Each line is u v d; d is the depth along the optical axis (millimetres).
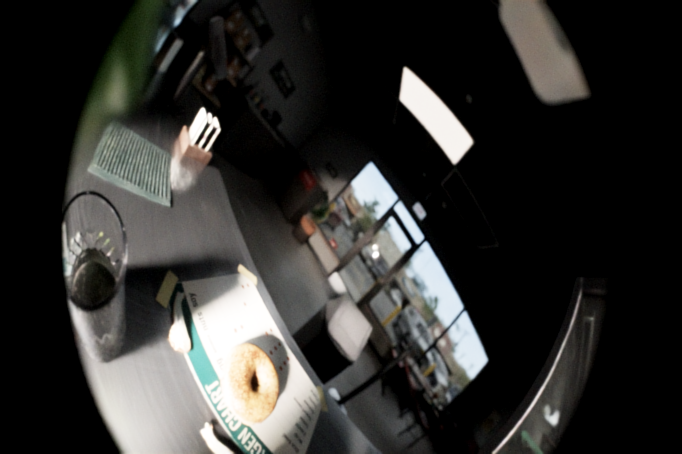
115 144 73
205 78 1564
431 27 922
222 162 2339
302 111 3622
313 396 269
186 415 78
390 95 2301
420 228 3720
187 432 66
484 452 73
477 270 2684
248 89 2189
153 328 95
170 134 248
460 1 487
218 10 952
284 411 196
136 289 90
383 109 2765
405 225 3799
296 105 3369
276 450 137
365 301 3852
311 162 4383
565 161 338
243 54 1543
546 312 915
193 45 1051
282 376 244
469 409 2864
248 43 1684
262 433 142
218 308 211
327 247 3971
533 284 1160
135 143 126
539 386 59
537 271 1041
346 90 3514
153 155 176
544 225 795
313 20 2024
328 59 2928
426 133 2131
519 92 553
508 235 1466
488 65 695
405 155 3166
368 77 2441
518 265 1418
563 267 569
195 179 298
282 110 3207
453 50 915
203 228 264
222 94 1991
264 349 249
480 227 2032
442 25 811
